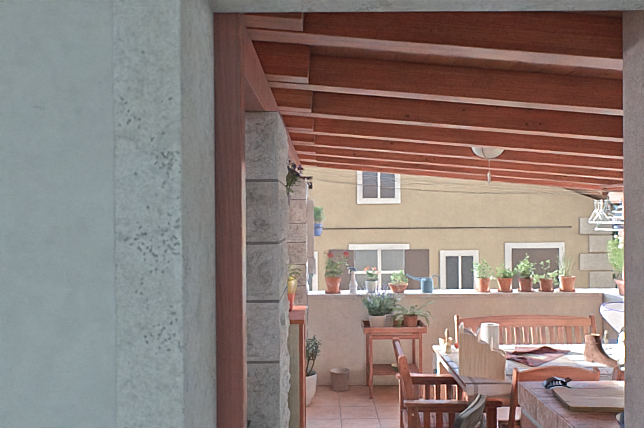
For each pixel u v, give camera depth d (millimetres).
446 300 5829
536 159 4104
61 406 670
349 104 2848
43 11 668
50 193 669
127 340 667
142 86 666
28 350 670
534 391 2297
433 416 3539
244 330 897
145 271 667
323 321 5825
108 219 669
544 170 4731
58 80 669
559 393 2212
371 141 4099
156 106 666
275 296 2121
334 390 5641
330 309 5825
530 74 2226
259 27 1576
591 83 2227
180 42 668
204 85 803
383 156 4725
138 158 666
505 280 5868
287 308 2467
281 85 2274
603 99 2228
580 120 2853
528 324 4725
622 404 2079
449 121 2851
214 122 881
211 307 842
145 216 667
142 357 667
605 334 3874
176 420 668
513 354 3845
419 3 843
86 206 669
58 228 669
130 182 666
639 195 1494
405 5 850
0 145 669
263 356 2123
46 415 670
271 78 2168
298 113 2877
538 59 1664
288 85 2264
